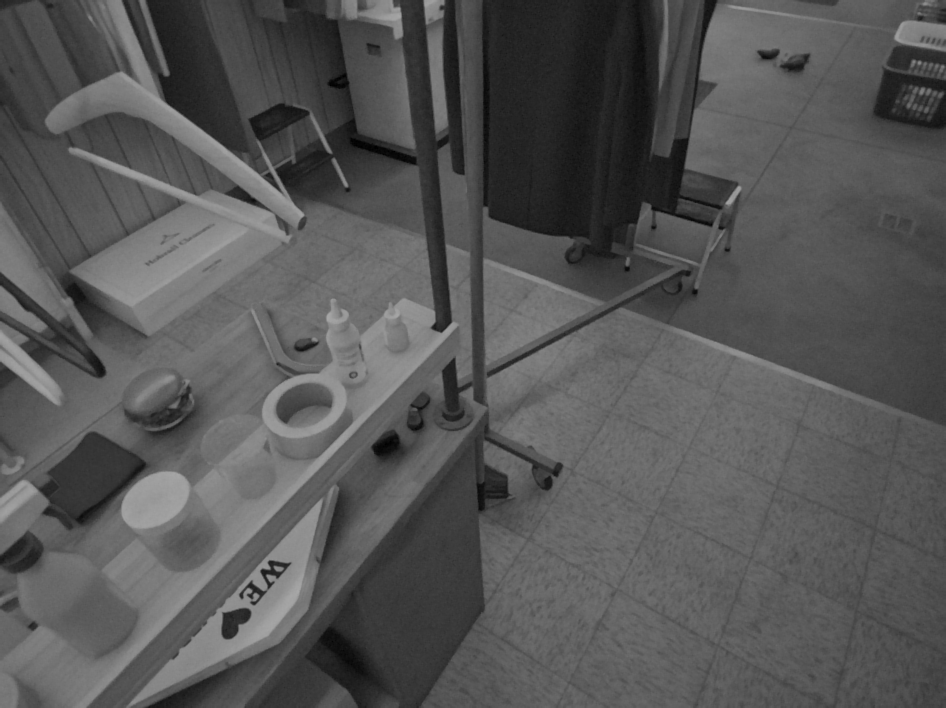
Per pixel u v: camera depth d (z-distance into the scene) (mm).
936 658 1653
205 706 815
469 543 1436
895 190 3307
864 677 1627
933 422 2209
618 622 1755
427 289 2840
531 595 1819
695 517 1980
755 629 1727
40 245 2628
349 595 1015
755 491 2039
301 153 3666
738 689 1620
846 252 2934
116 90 622
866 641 1692
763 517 1971
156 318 2673
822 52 4729
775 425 2227
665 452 2161
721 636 1717
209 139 593
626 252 2739
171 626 637
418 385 898
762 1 5651
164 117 603
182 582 699
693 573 1849
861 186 3346
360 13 3005
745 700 1601
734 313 2656
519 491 2070
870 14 5325
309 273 2956
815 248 2964
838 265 2866
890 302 2673
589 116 1508
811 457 2125
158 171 2957
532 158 1630
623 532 1952
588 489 2067
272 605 863
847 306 2664
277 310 1382
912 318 2598
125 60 2166
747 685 1626
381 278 2910
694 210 2833
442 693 1639
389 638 1229
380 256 3033
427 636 1432
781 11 5438
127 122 2745
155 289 2619
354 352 856
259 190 590
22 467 2196
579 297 2763
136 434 1145
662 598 1799
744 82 4367
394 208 3338
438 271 898
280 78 3345
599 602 1797
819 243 2991
